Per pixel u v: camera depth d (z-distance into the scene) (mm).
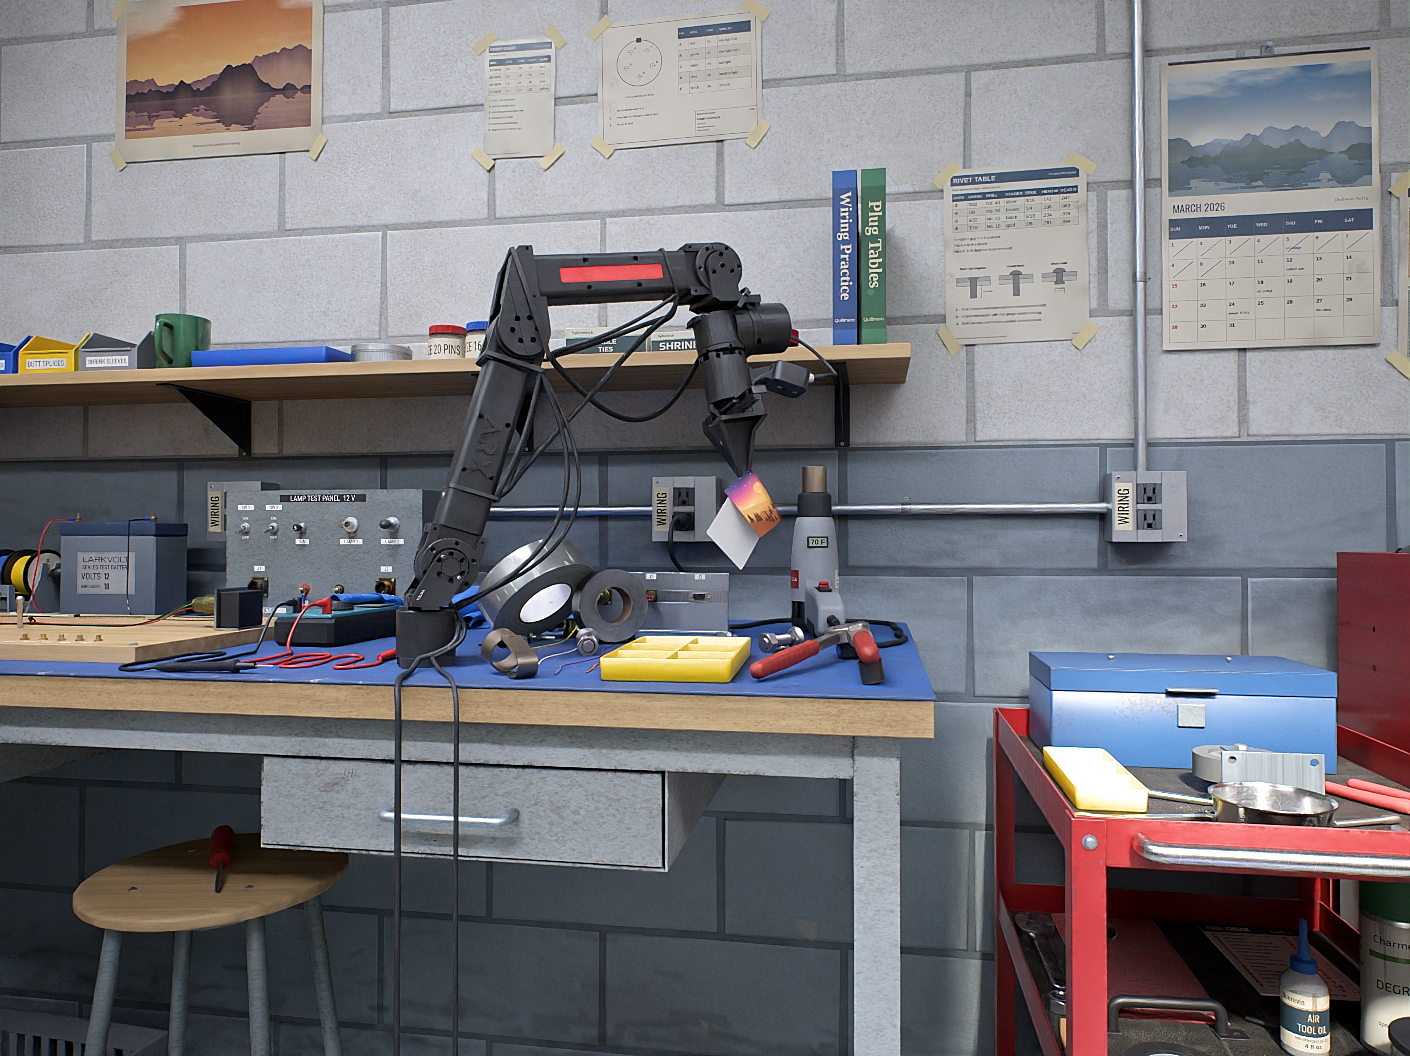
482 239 1614
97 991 1119
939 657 1476
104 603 1557
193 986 1685
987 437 1467
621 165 1574
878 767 820
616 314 1571
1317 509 1388
